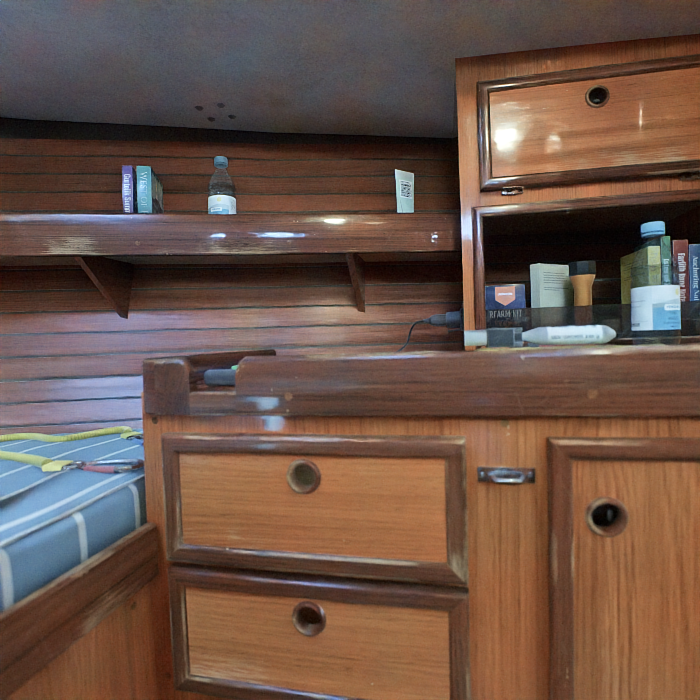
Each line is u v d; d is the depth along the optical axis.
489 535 0.515
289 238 0.970
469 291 0.915
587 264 0.925
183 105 1.101
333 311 1.147
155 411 0.585
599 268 1.212
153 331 1.082
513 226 1.131
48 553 0.461
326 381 0.534
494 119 0.885
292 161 1.232
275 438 0.547
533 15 0.782
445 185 1.250
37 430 0.966
